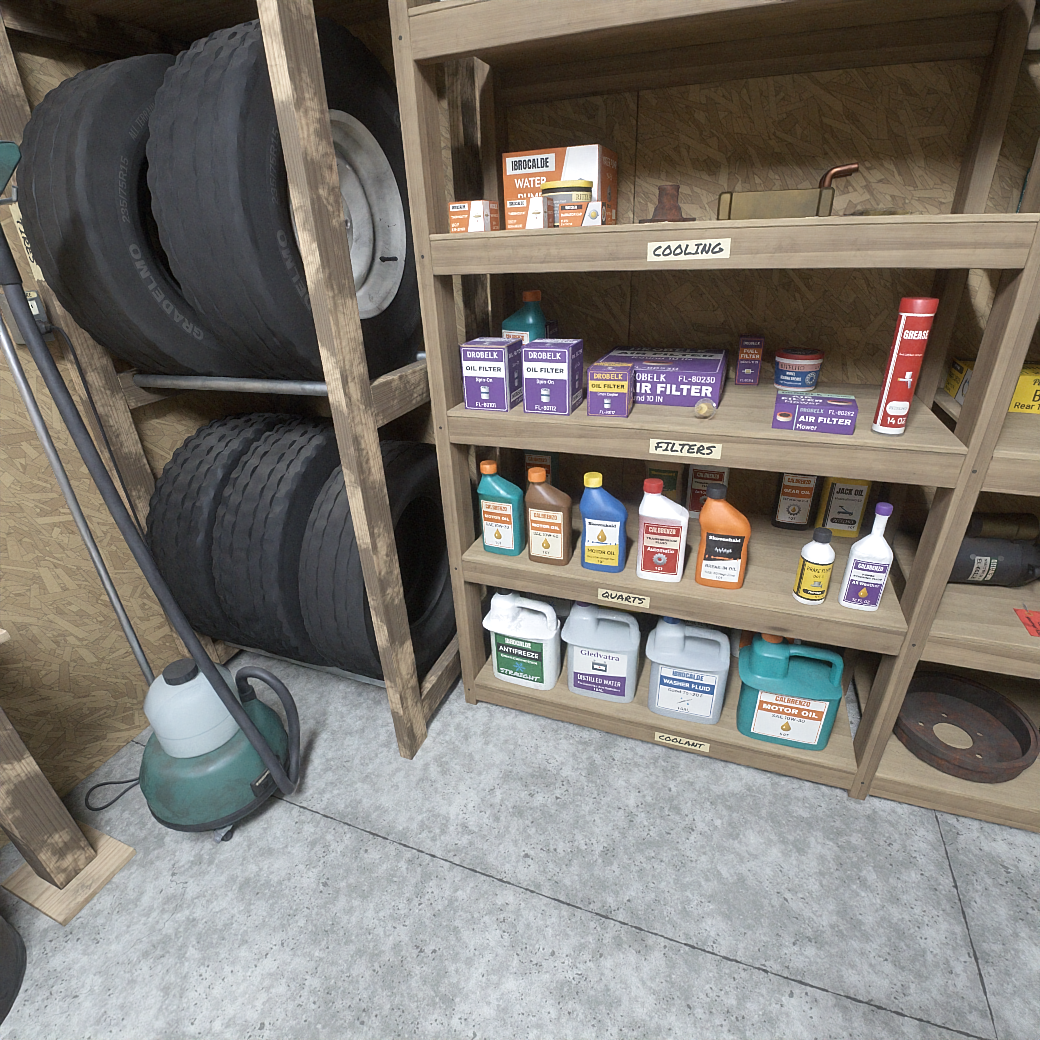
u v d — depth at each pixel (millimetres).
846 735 1382
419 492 1540
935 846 1213
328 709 1674
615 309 1473
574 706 1524
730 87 1182
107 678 1494
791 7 785
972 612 1133
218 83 891
